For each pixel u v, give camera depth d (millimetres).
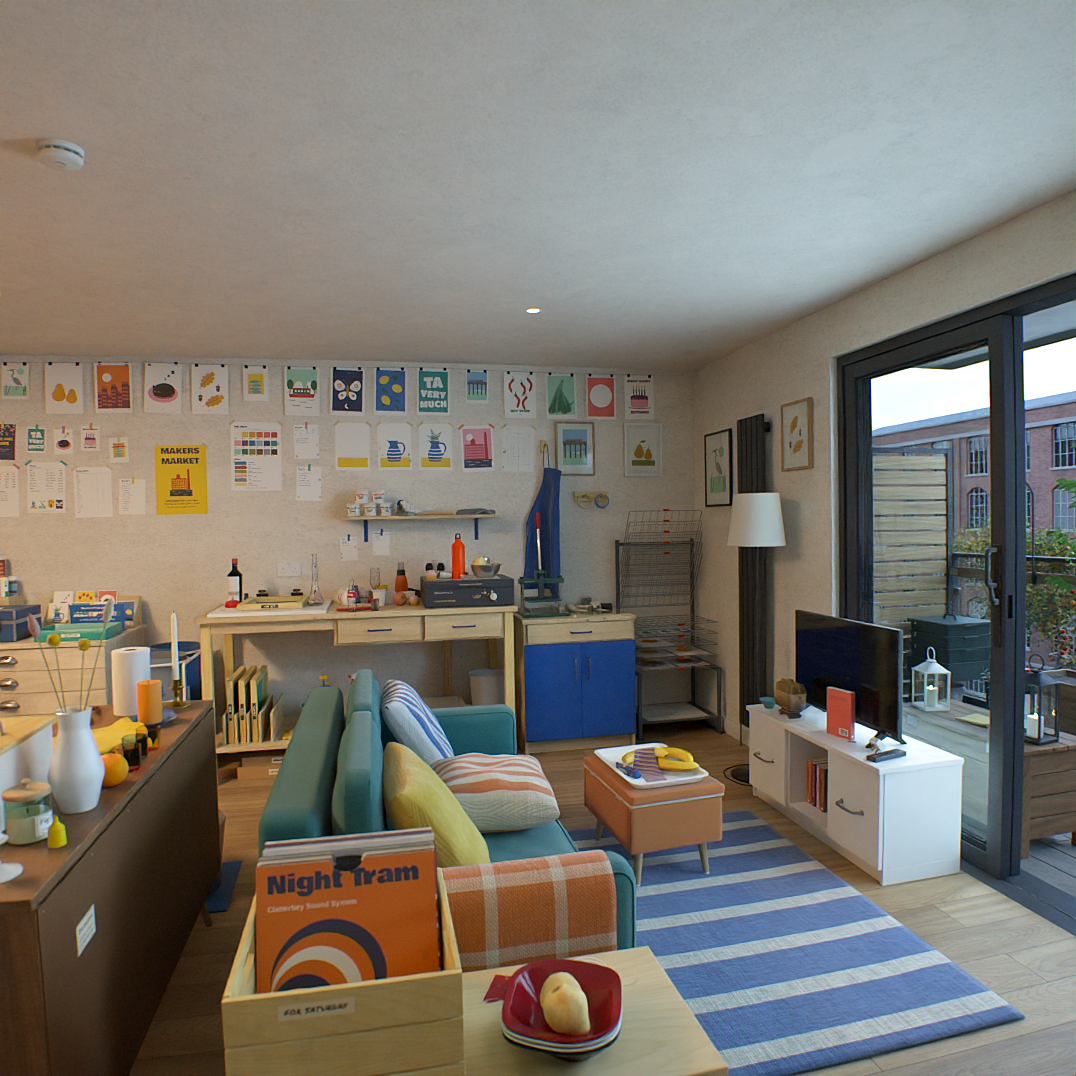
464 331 3951
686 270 3024
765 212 2444
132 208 2301
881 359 3250
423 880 1331
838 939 2315
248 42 1511
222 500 4444
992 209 2400
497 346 4304
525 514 4859
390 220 2471
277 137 1906
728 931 2387
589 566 4961
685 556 5113
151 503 4355
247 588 4485
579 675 4346
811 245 2746
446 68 1629
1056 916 2377
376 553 4652
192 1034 1908
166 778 1890
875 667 2932
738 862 2880
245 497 4473
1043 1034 1826
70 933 1253
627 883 1624
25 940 1131
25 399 4178
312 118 1821
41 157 1871
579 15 1457
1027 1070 1704
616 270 3017
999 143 1961
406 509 4467
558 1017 1182
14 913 1127
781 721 3302
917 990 2033
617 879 1617
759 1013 1968
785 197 2327
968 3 1403
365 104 1766
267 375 4474
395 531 4676
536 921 1560
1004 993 2006
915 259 2891
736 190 2277
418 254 2796
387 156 2029
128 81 1626
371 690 2503
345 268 2930
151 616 4365
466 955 1527
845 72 1650
